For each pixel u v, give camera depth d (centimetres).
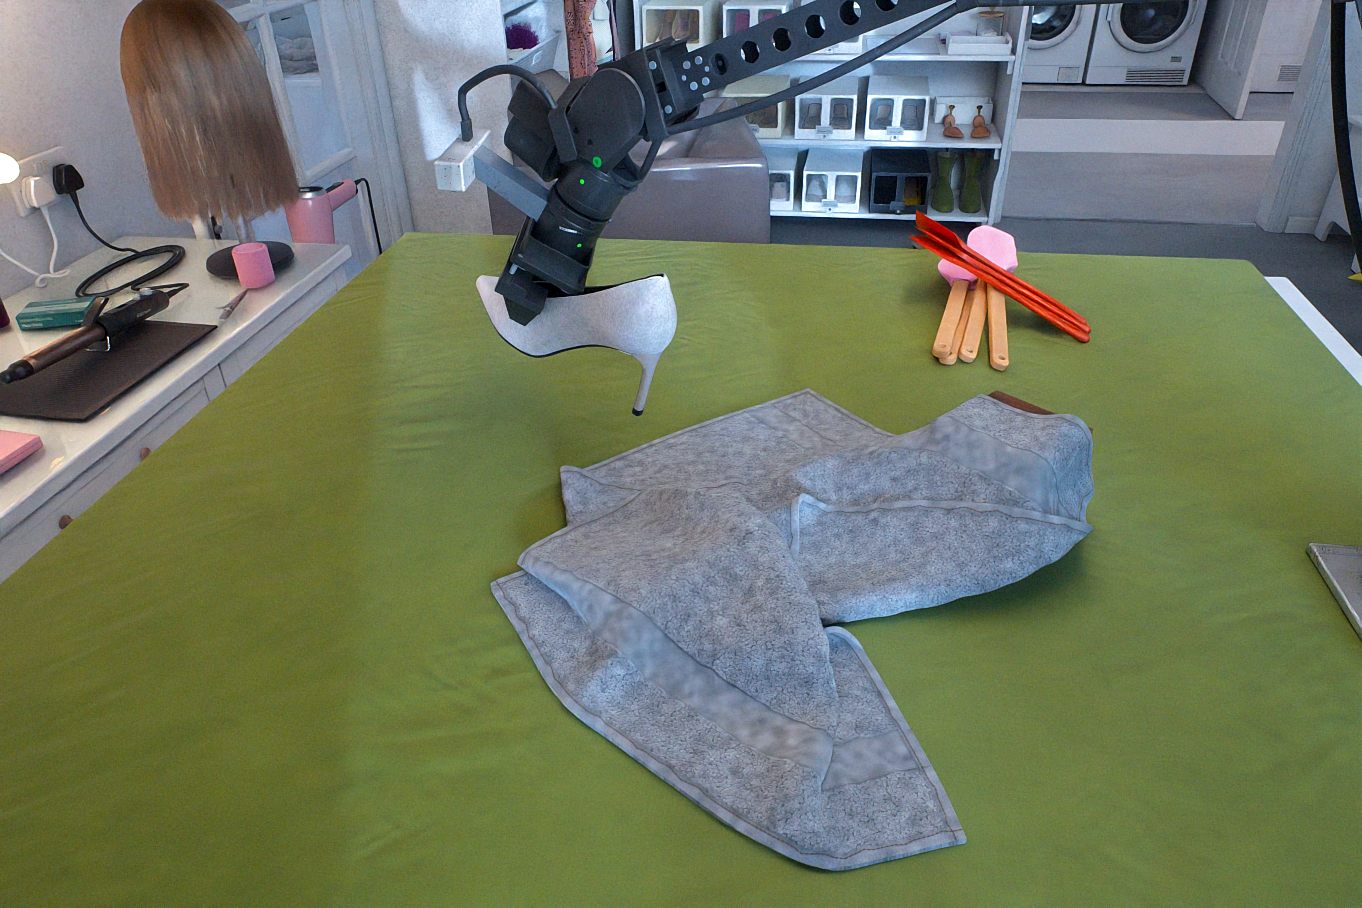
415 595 74.8
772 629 64.4
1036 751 60.6
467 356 109.7
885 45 65.0
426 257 136.5
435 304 122.4
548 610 72.3
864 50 344.5
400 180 304.8
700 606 67.3
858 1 66.0
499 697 65.6
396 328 116.6
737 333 112.9
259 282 162.3
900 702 64.3
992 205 363.0
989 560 70.7
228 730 63.8
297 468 90.7
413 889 53.7
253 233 231.6
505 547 79.6
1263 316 113.0
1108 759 59.9
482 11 275.9
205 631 72.0
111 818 58.2
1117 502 82.7
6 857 56.1
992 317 108.4
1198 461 87.7
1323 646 67.6
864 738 61.3
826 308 118.2
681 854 55.1
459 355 109.9
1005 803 57.4
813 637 63.3
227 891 53.9
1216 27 582.6
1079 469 76.0
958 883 53.1
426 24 280.6
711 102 286.9
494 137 295.2
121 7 185.2
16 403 129.8
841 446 90.3
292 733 63.4
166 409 137.1
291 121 243.8
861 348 108.7
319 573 77.4
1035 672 66.3
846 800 57.4
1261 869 53.4
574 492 82.8
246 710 65.2
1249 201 415.0
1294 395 97.3
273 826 57.4
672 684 65.1
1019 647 68.3
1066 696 64.4
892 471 78.7
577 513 81.1
